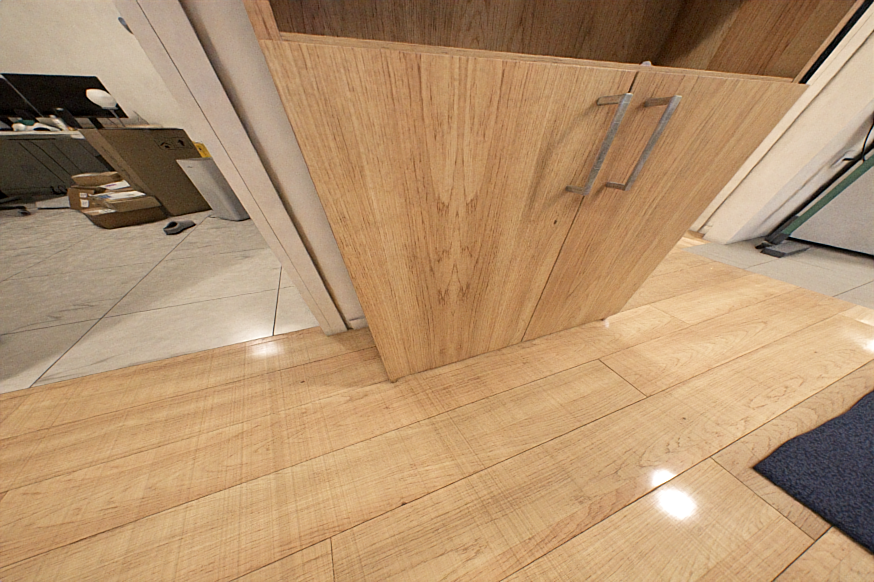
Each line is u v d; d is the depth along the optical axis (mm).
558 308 697
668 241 639
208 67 374
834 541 438
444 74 245
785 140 1294
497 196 366
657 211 529
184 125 2991
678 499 489
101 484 515
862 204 1311
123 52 2498
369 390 697
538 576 406
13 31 2233
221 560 423
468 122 282
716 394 679
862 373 734
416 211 339
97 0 2263
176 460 552
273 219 553
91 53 2441
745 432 595
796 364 763
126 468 539
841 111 1065
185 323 943
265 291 1126
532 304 631
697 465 538
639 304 1027
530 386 705
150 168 1889
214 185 1778
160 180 1955
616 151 381
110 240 1662
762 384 705
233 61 385
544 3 432
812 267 1285
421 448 570
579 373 741
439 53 247
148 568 416
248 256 1438
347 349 827
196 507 483
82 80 2256
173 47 351
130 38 2456
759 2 429
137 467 541
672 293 1093
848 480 506
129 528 458
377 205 315
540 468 534
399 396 680
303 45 201
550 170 365
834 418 613
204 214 2161
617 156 389
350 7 363
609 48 516
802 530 450
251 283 1185
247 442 583
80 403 669
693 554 426
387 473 529
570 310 734
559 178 381
